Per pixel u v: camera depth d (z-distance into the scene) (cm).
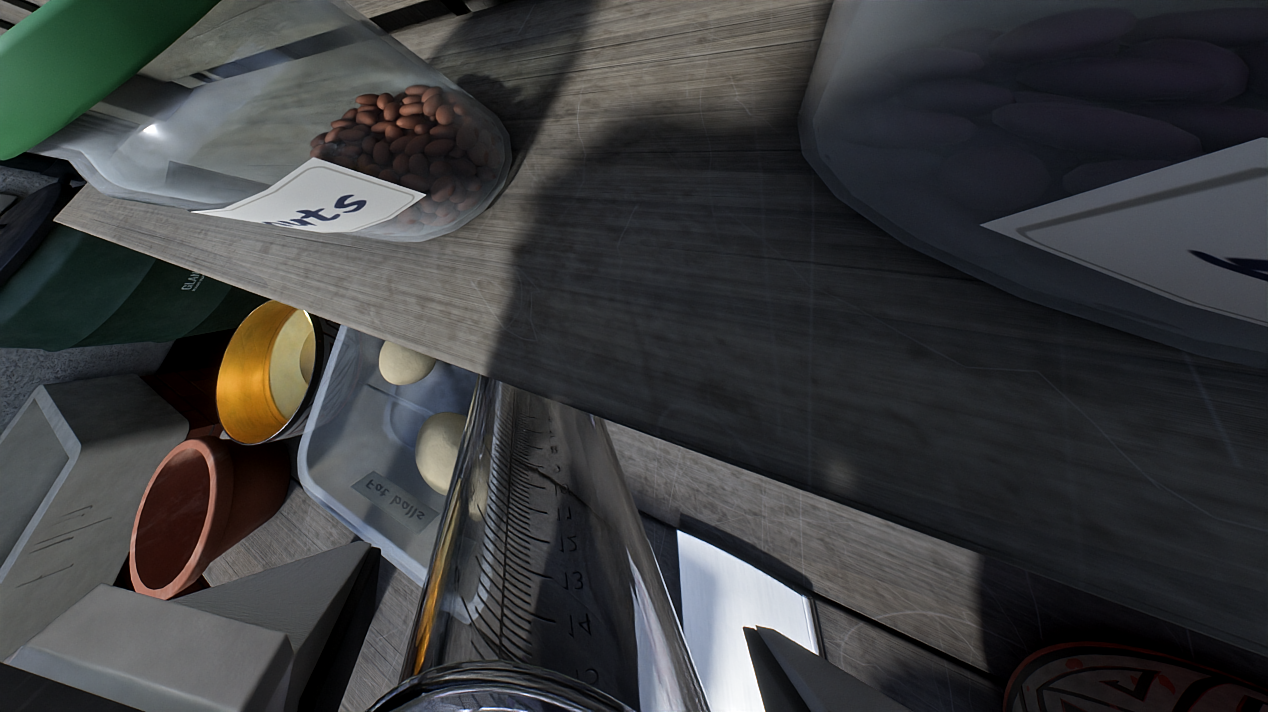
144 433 90.6
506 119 14.8
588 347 8.7
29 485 98.9
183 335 97.8
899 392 6.2
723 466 24.0
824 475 6.0
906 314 6.7
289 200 7.9
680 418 7.2
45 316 76.3
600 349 8.6
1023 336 6.0
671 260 9.0
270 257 16.4
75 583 76.3
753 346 7.4
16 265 74.4
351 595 5.7
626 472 25.9
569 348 8.9
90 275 80.5
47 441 103.0
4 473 96.2
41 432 102.5
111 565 80.7
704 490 23.8
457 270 11.6
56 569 74.7
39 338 78.2
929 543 19.2
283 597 5.2
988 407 5.7
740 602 20.3
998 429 5.6
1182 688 13.3
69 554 76.5
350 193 8.5
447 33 21.8
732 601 20.4
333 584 5.5
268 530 34.5
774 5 12.2
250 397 40.5
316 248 15.4
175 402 109.9
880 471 5.8
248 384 41.6
